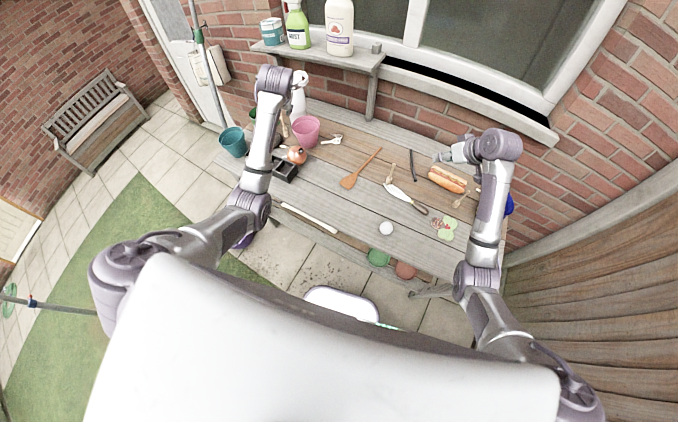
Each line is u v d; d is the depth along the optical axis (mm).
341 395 74
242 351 85
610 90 331
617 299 364
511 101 619
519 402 60
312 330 97
